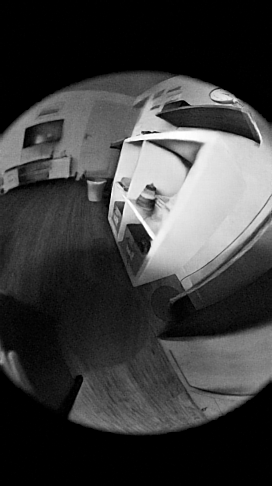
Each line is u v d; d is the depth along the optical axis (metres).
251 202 0.293
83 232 0.819
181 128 0.435
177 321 0.572
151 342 0.453
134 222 0.738
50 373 0.088
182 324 0.495
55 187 1.269
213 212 0.343
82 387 0.173
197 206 0.282
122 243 0.796
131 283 0.666
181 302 0.647
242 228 0.367
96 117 0.828
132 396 0.199
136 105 0.736
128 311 0.313
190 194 0.234
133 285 0.646
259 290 0.202
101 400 0.140
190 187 0.222
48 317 0.258
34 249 0.554
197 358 0.216
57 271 0.542
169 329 0.526
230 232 0.431
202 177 0.198
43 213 0.809
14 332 0.067
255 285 0.261
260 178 0.203
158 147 0.366
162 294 0.649
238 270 0.408
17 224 0.596
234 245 0.420
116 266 0.714
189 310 0.644
